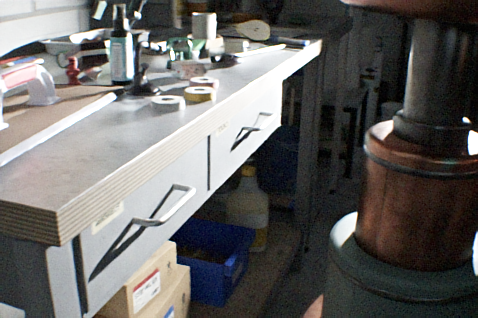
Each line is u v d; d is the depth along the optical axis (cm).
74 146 65.4
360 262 85.2
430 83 78.2
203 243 175.7
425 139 79.8
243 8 280.1
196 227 174.6
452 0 61.7
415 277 81.0
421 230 80.4
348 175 298.5
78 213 52.1
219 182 100.6
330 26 200.8
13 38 123.3
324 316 96.5
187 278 142.0
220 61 119.3
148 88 90.2
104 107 82.9
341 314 89.7
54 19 137.0
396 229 82.3
